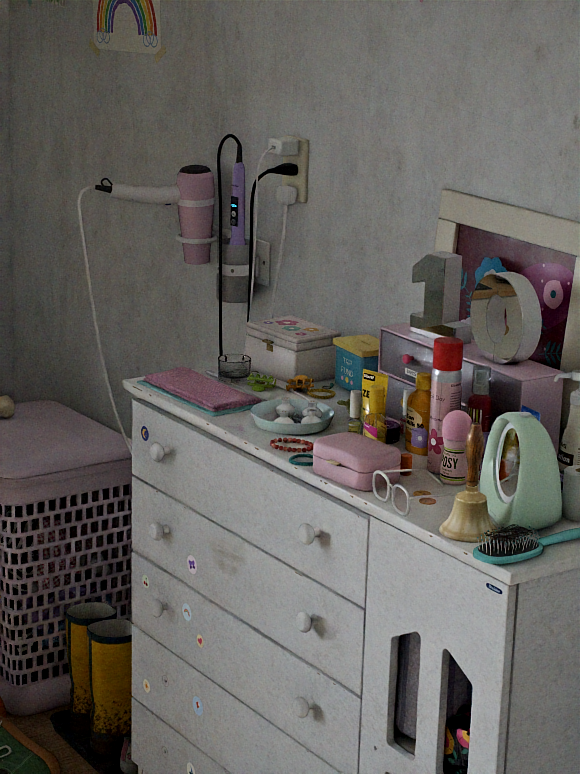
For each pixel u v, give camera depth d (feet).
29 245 14.376
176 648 10.391
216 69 11.690
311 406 9.696
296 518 9.127
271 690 9.566
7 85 14.269
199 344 12.355
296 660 9.314
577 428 8.737
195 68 11.905
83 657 12.213
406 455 8.896
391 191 10.309
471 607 8.020
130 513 12.750
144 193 11.579
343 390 10.320
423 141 10.002
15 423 13.036
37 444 12.584
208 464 9.793
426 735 8.442
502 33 9.332
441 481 8.835
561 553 7.944
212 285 12.104
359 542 8.686
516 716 8.004
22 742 11.852
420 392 9.155
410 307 10.310
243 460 9.481
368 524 8.610
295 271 11.245
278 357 10.456
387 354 9.825
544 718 8.114
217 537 9.820
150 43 12.343
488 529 8.088
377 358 10.162
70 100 13.449
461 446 8.726
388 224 10.376
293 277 11.273
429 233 10.071
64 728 12.540
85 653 12.204
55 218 13.924
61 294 14.018
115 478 12.569
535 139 9.234
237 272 11.398
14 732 11.920
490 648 7.946
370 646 8.729
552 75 9.062
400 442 9.416
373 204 10.470
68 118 13.515
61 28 13.412
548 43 9.054
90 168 13.331
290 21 10.916
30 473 12.111
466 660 8.104
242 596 9.683
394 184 10.277
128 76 12.667
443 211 9.827
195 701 10.286
